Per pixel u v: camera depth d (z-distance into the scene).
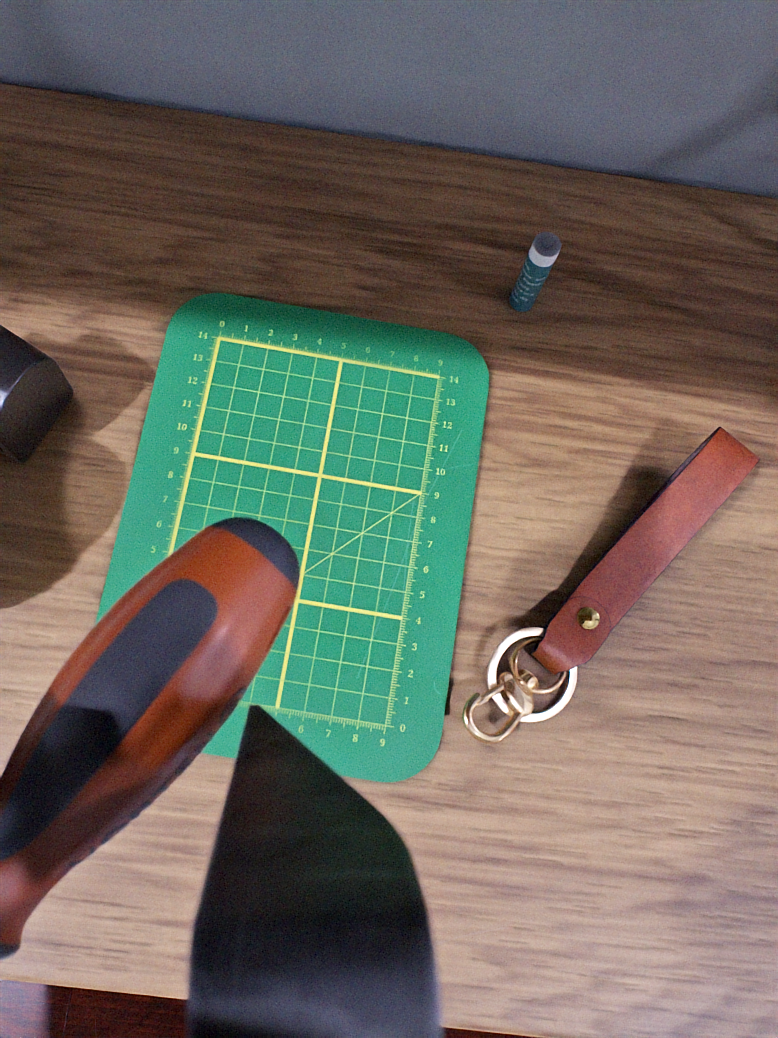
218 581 0.133
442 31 0.321
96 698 0.124
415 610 0.322
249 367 0.341
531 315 0.359
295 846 0.082
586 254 0.368
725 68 0.323
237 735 0.306
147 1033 0.992
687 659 0.327
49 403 0.319
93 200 0.357
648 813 0.312
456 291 0.359
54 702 0.127
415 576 0.325
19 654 0.310
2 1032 0.981
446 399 0.344
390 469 0.335
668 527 0.322
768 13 0.298
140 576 0.317
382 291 0.357
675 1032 0.295
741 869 0.310
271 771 0.105
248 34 0.333
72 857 0.126
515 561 0.332
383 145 0.374
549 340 0.357
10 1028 0.983
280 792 0.098
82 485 0.327
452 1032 1.014
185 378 0.338
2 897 0.121
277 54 0.341
